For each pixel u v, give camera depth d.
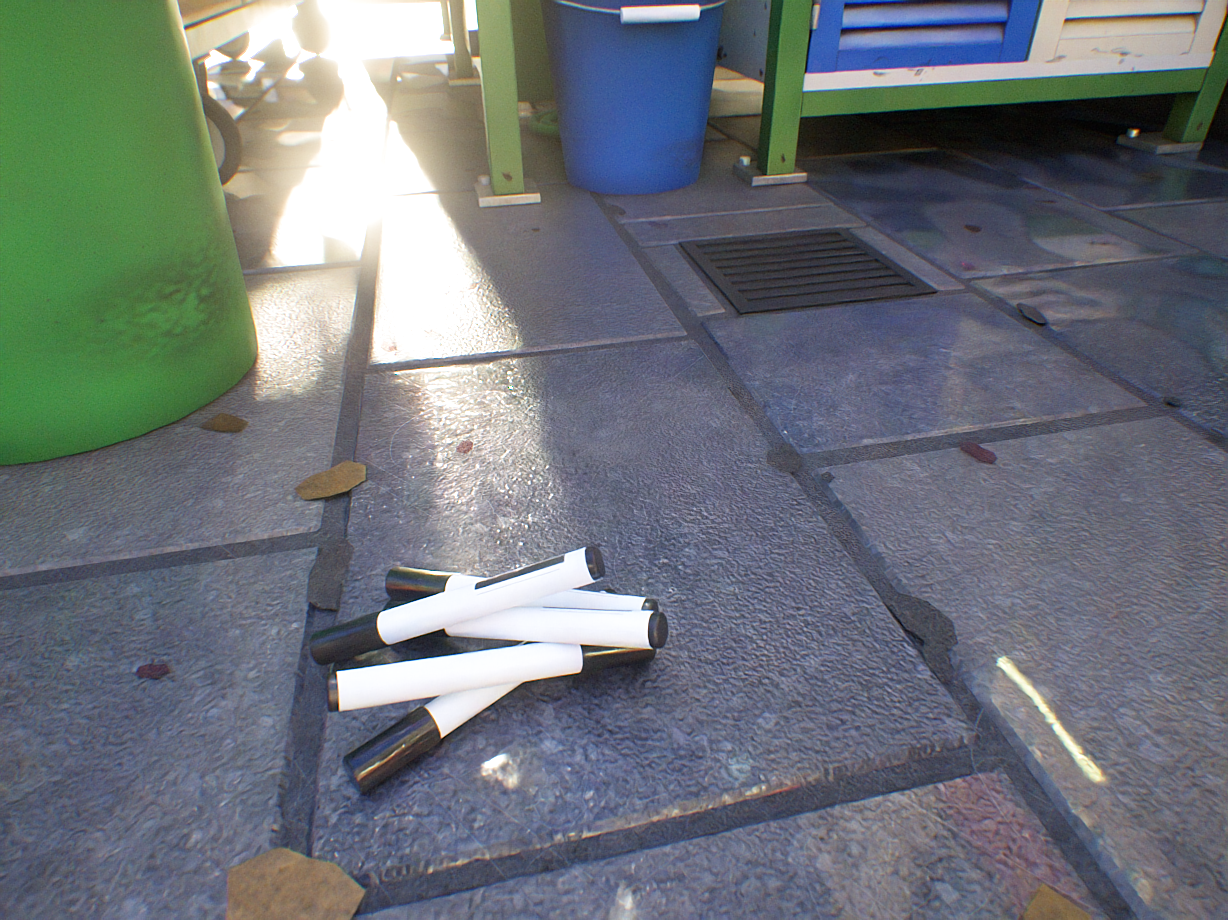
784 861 0.282
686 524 0.443
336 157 1.216
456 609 0.337
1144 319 0.664
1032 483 0.470
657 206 0.969
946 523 0.440
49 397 0.489
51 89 0.423
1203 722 0.326
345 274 0.789
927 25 0.983
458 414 0.551
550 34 0.950
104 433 0.518
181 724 0.335
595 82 0.935
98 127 0.449
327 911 0.268
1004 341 0.634
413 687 0.309
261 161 1.202
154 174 0.487
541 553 0.425
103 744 0.328
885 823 0.294
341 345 0.651
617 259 0.812
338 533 0.447
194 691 0.350
